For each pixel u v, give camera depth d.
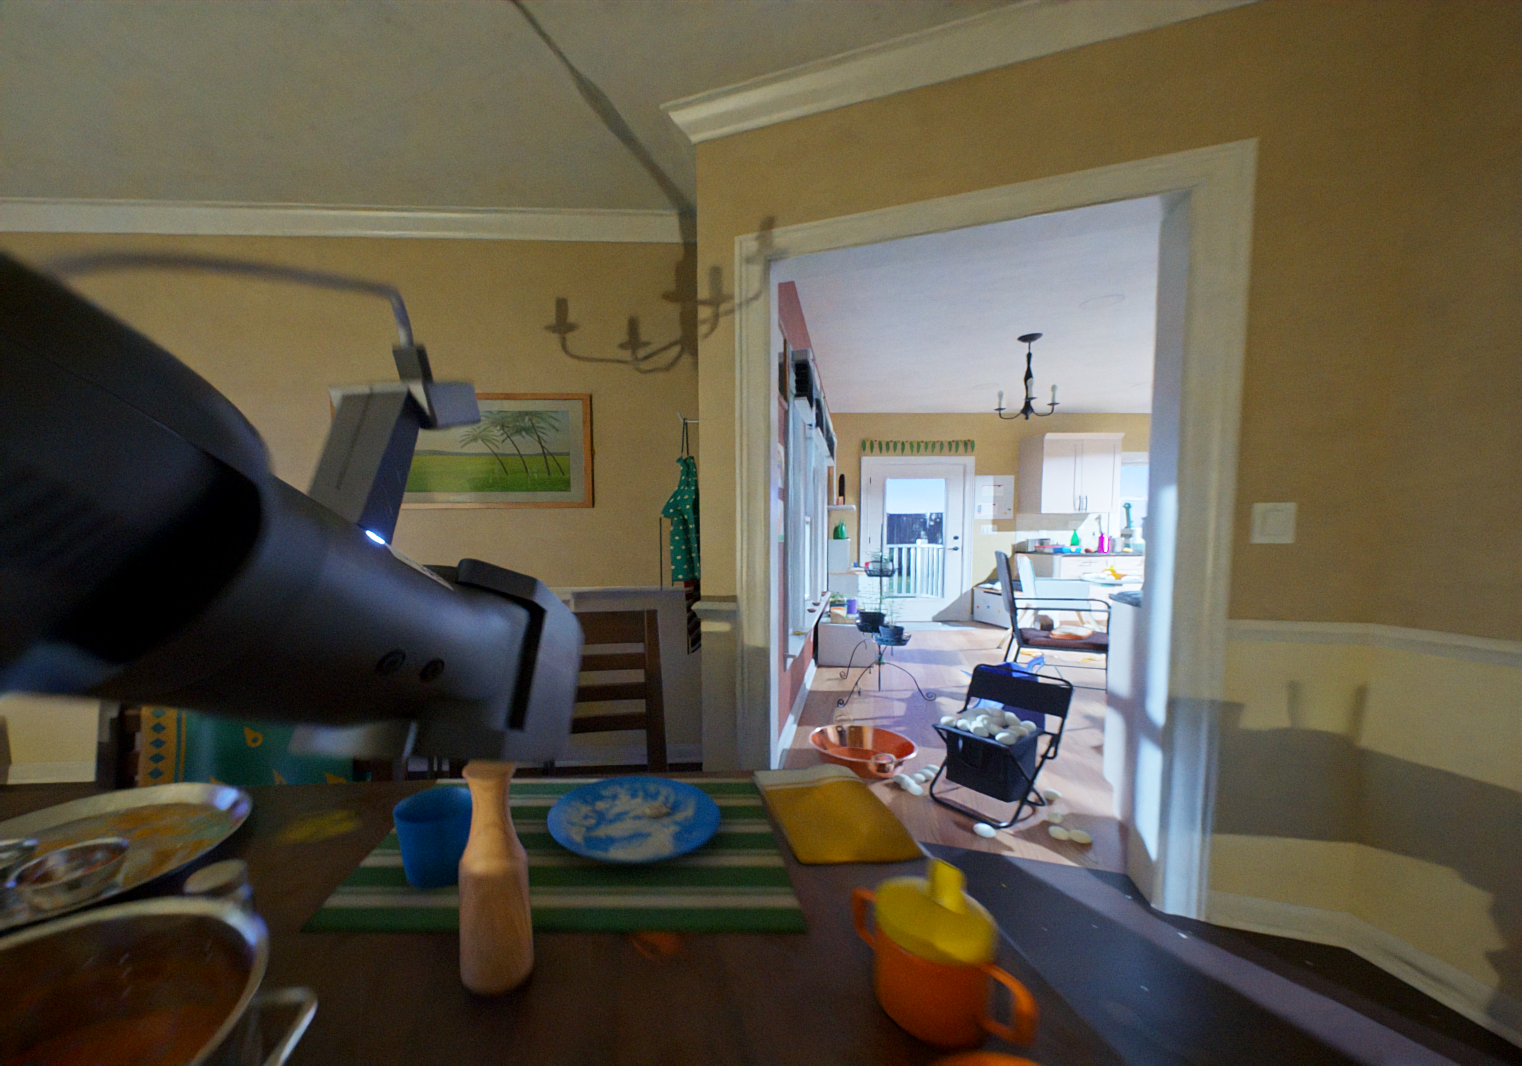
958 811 1.833
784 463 2.349
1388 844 1.177
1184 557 1.280
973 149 1.365
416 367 0.228
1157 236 2.250
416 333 2.099
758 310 1.553
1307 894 1.265
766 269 1.541
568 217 2.042
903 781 2.003
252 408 2.089
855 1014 0.385
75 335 0.066
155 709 0.108
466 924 0.400
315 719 0.138
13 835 0.618
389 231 2.051
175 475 0.081
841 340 3.435
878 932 0.393
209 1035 0.337
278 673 0.111
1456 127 1.060
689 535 1.803
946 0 1.241
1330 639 1.209
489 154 1.727
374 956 0.442
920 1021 0.362
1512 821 1.010
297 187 1.881
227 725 0.859
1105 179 1.271
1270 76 1.178
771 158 1.522
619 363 2.147
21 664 0.080
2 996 0.319
